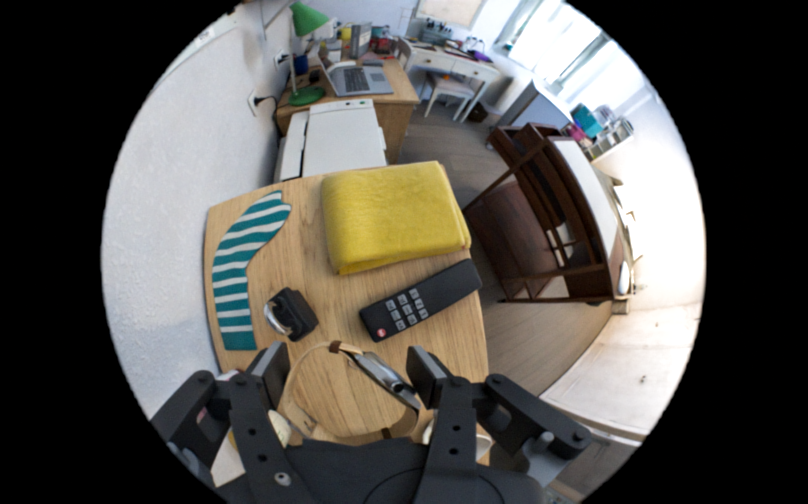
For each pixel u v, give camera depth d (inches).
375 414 8.26
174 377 2.59
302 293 8.87
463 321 10.28
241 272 8.08
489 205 39.35
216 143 8.09
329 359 8.50
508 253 49.50
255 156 15.92
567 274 26.14
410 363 3.89
